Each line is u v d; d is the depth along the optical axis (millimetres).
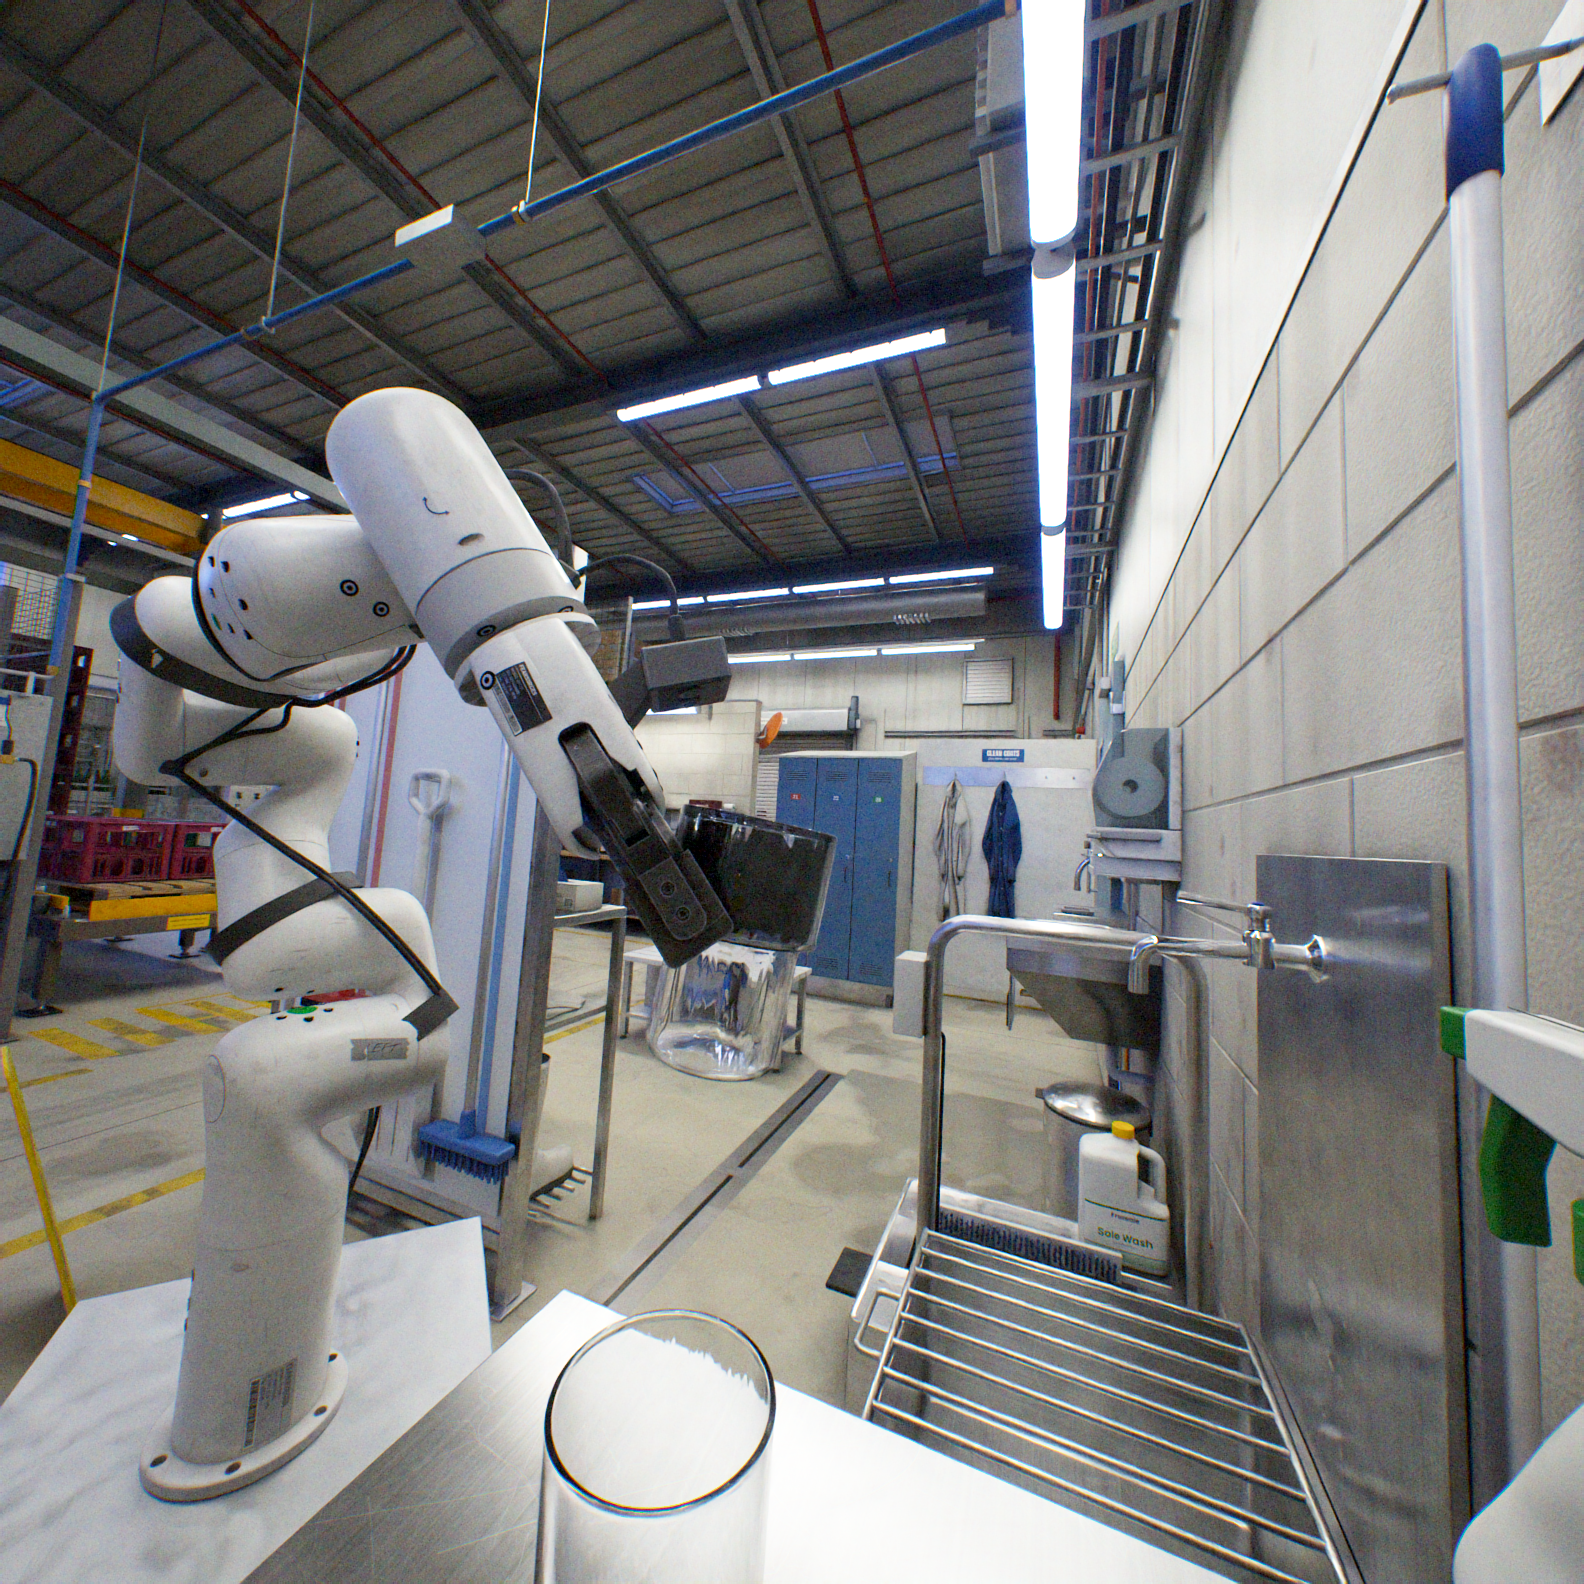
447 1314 616
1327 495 786
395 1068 547
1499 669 390
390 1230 1788
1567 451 415
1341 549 744
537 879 1629
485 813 1719
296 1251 487
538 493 8733
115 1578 394
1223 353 1309
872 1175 2226
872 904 4463
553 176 4352
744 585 10436
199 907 3850
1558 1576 164
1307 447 853
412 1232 731
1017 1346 1035
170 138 4284
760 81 3636
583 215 4658
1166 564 1950
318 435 7629
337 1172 518
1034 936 1198
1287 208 948
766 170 4229
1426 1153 529
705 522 9232
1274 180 1010
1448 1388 496
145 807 7135
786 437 7110
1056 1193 1695
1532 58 424
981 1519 295
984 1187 2192
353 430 292
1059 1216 1680
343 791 645
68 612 3107
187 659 475
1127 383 2302
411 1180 1681
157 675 472
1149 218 1756
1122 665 3101
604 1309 407
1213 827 1314
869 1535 285
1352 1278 651
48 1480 448
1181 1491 682
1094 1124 1641
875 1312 1260
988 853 4620
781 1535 283
